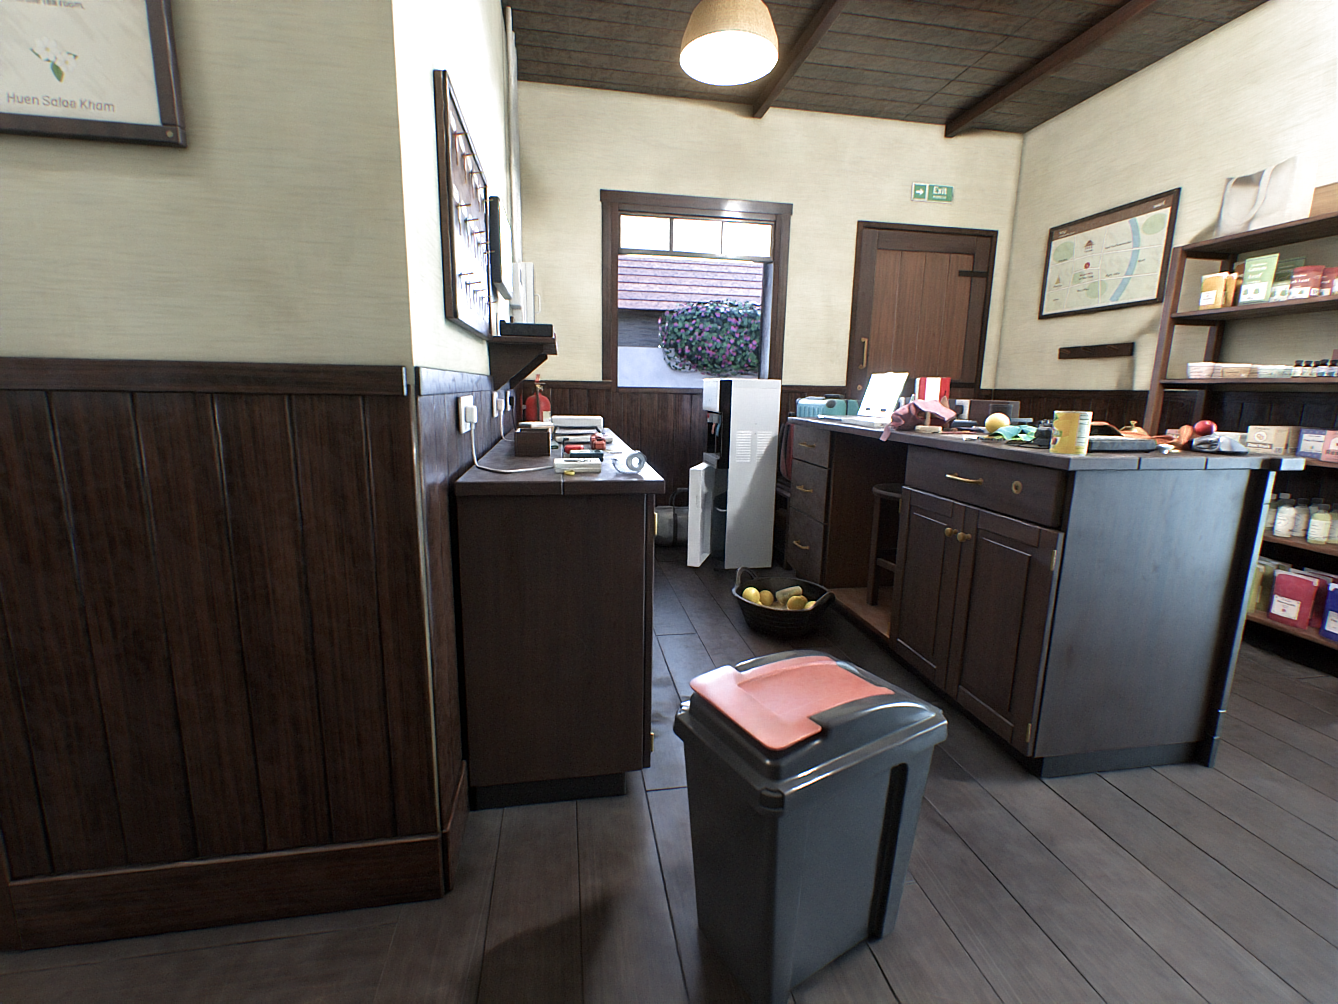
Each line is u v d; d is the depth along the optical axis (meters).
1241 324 2.681
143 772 1.030
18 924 1.031
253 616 1.014
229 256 0.915
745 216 3.697
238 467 0.968
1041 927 1.126
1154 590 1.500
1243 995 1.005
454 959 1.042
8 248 0.866
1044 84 3.285
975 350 4.147
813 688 1.006
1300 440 2.291
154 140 0.856
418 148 1.047
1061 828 1.383
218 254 0.912
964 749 1.682
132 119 0.855
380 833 1.127
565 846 1.302
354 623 1.046
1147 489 1.439
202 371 0.927
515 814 1.395
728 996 0.987
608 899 1.169
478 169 1.677
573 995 0.984
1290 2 2.485
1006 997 0.994
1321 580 2.239
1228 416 2.734
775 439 3.184
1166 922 1.141
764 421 3.155
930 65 3.117
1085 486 1.406
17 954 1.036
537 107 3.393
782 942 0.927
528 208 3.482
